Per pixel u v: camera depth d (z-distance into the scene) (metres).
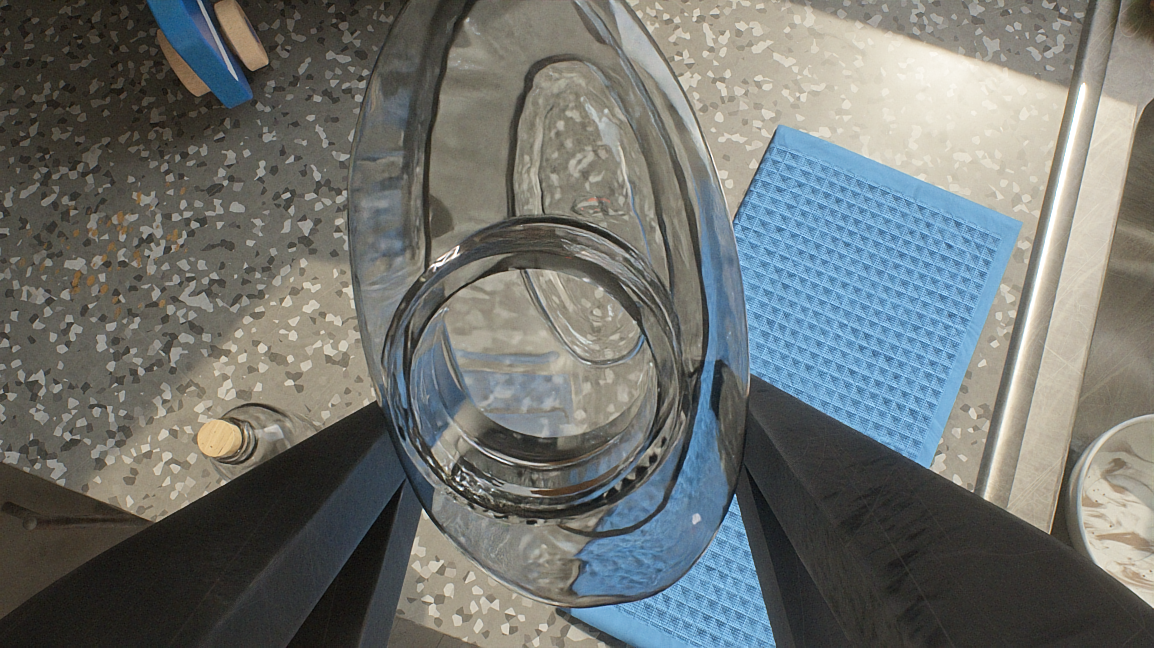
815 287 0.435
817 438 0.091
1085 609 0.060
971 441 0.422
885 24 0.476
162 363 0.432
